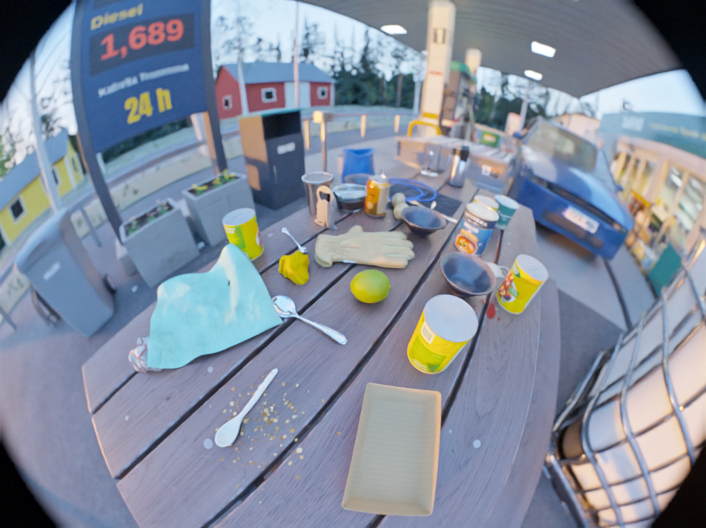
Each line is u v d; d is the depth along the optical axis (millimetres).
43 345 644
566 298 1376
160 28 616
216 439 212
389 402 276
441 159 1503
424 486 181
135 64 683
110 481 332
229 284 422
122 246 1370
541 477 527
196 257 1608
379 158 3796
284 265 457
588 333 1103
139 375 260
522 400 265
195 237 1826
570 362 963
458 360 329
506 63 3663
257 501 168
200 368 296
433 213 594
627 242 2316
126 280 1364
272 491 182
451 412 267
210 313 366
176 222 1336
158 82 960
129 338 307
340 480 202
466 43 3239
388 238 544
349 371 317
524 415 246
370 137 5621
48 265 505
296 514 163
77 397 562
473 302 421
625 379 365
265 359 323
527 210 818
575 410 656
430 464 196
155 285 1351
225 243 1752
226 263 437
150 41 640
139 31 489
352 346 349
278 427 248
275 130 2098
